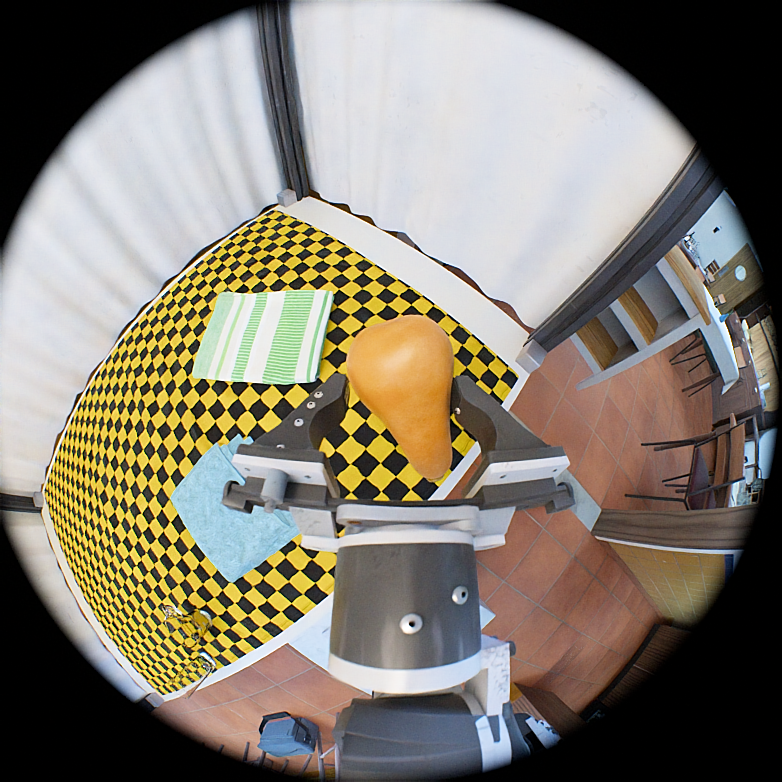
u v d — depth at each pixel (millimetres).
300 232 471
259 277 424
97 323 305
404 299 414
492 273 385
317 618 245
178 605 214
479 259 394
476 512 79
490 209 300
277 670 603
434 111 206
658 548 440
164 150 199
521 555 867
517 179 228
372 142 313
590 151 120
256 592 250
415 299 415
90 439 292
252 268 433
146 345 370
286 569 269
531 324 404
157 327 384
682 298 392
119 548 227
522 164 204
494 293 415
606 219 173
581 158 136
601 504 933
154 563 238
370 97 223
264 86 213
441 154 261
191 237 415
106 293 290
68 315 217
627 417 1109
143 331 381
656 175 74
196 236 424
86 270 216
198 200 351
